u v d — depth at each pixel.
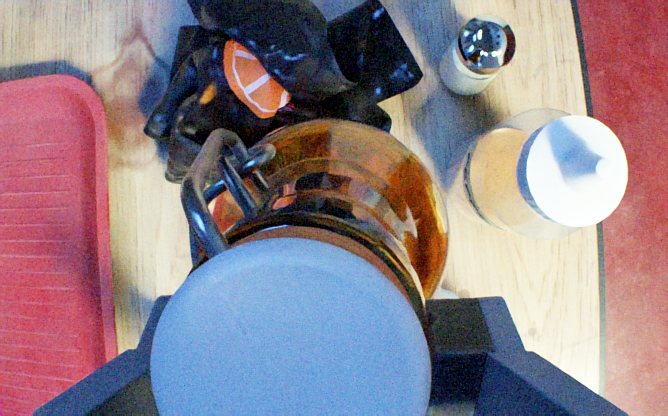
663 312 0.672
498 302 0.098
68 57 0.402
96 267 0.389
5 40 0.404
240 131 0.381
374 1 0.360
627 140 0.666
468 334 0.090
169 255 0.404
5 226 0.407
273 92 0.334
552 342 0.393
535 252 0.391
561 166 0.217
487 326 0.092
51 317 0.408
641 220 0.669
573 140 0.218
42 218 0.405
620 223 0.671
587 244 0.389
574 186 0.213
